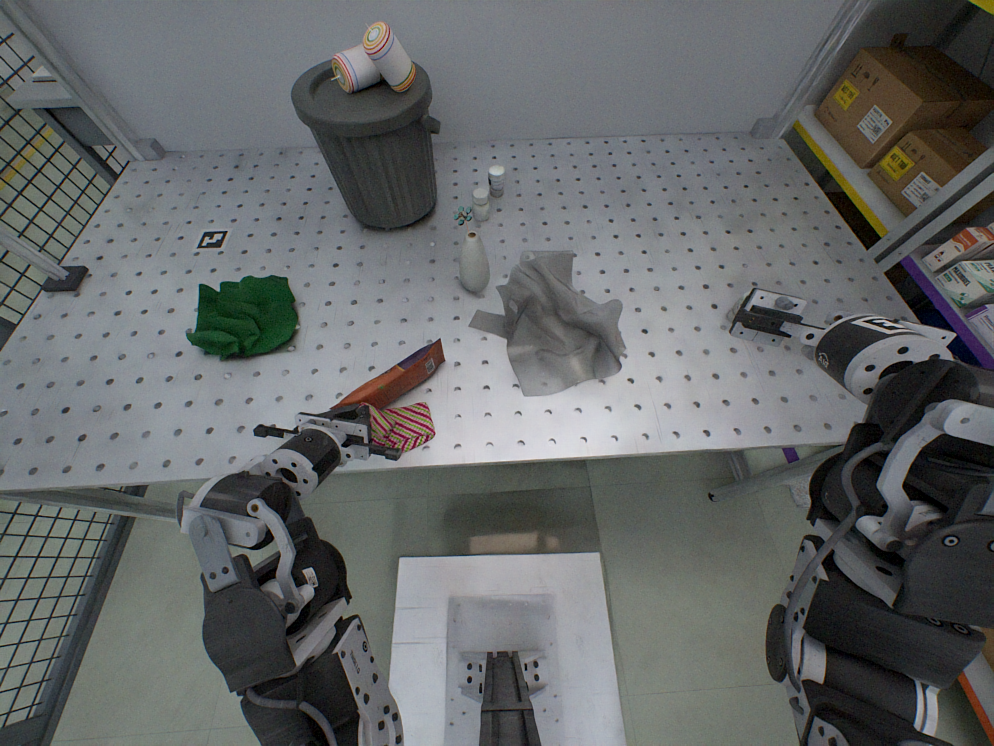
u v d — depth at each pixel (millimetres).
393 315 696
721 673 1073
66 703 1042
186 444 577
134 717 1028
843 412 602
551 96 882
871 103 1158
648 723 1021
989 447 198
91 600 1087
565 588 768
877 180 1158
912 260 1012
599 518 1275
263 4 712
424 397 615
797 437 582
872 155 1164
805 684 264
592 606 752
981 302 911
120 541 1173
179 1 702
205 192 868
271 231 804
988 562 197
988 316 876
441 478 1340
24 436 583
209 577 263
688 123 956
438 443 577
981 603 204
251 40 759
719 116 945
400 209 754
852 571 250
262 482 305
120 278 740
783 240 790
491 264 758
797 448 1392
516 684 544
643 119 941
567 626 736
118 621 1134
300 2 713
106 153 1464
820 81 852
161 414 601
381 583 1182
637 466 1360
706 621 1133
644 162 921
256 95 846
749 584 1180
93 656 1093
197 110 866
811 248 779
